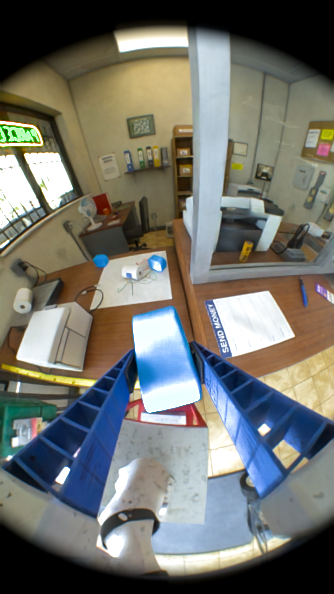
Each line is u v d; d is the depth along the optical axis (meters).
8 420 0.151
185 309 0.460
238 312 0.266
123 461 0.243
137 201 2.045
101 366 0.363
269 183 1.661
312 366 0.815
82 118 0.693
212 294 0.304
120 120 0.863
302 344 0.201
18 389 0.435
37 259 0.737
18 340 0.435
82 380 0.336
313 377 0.755
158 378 0.070
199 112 0.063
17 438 0.141
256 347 0.216
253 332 0.235
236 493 0.359
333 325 0.204
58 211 0.889
